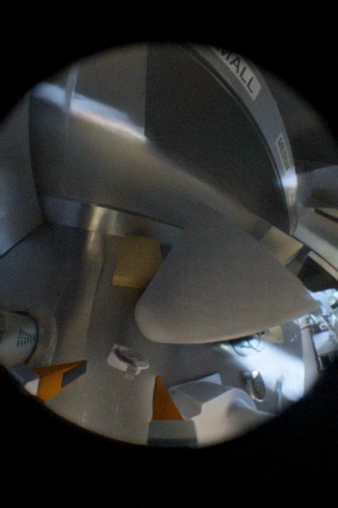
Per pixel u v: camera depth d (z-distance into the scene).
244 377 0.102
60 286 0.136
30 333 0.056
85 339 0.099
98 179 0.228
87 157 0.178
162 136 0.156
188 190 0.309
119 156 0.201
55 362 0.055
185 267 0.058
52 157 0.141
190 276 0.053
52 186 0.190
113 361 0.092
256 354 0.151
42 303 0.097
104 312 0.148
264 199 0.176
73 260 0.191
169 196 0.315
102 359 0.089
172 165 0.245
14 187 0.088
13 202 0.095
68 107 0.080
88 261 0.212
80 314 0.124
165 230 0.363
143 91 0.098
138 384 0.077
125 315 0.162
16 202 0.103
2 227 0.082
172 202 0.332
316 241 0.170
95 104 0.097
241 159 0.108
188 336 0.062
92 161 0.189
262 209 0.244
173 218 0.378
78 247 0.224
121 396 0.058
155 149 0.207
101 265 0.223
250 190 0.192
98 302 0.157
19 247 0.123
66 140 0.130
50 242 0.185
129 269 0.201
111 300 0.172
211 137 0.098
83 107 0.093
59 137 0.118
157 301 0.085
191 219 0.069
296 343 0.196
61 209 0.218
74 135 0.129
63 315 0.107
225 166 0.165
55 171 0.168
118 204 0.298
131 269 0.204
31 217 0.156
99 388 0.056
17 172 0.082
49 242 0.183
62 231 0.231
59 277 0.146
